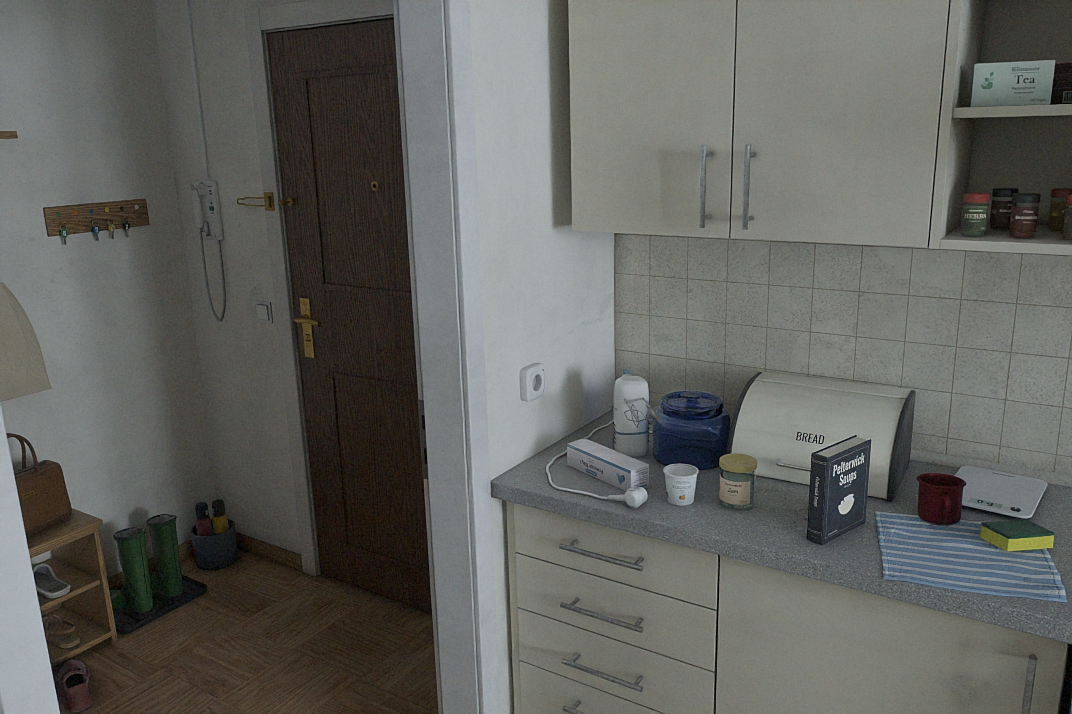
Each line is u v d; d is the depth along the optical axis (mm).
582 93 1923
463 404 1853
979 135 1793
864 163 1634
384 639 2962
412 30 1698
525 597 2035
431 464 1939
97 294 3127
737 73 1726
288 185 3000
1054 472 1877
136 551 3042
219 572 3447
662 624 1836
